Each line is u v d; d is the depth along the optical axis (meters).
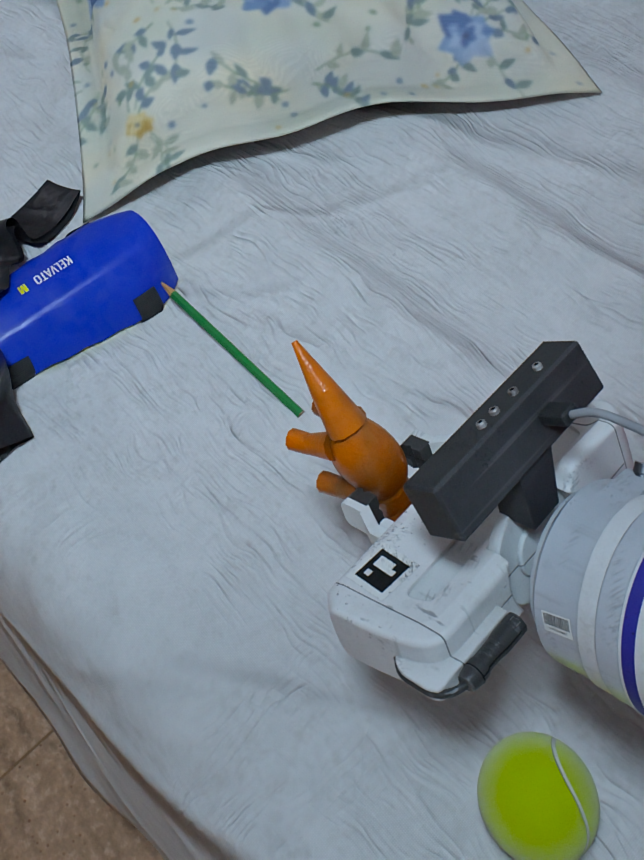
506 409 0.621
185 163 1.161
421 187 1.098
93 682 0.839
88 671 0.842
